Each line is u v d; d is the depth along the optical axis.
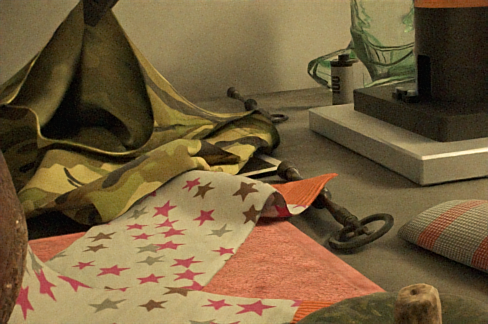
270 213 0.381
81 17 0.469
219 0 0.816
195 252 0.338
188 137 0.479
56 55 0.473
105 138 0.493
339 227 0.384
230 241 0.352
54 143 0.434
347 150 0.546
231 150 0.477
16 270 0.142
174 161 0.402
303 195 0.407
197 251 0.339
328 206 0.394
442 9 0.512
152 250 0.344
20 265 0.145
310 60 0.869
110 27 0.473
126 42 0.480
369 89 0.595
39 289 0.274
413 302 0.139
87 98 0.485
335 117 0.573
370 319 0.154
